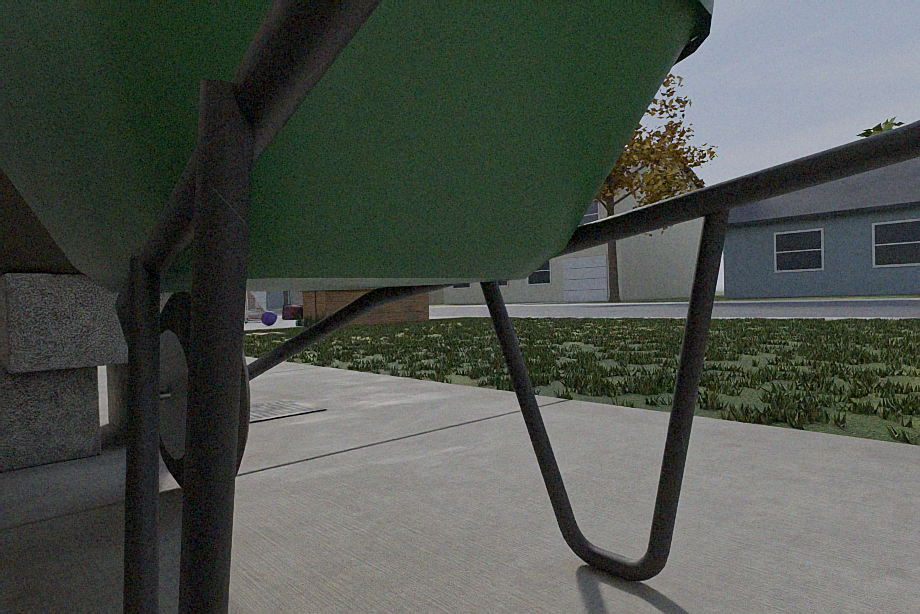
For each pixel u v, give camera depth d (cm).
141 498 40.8
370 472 105.3
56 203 57.2
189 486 25.2
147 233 41.5
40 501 94.9
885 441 115.2
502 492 92.2
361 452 119.4
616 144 55.0
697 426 133.0
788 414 137.4
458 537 75.3
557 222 54.8
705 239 53.9
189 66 32.1
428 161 42.0
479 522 80.2
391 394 192.4
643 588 60.8
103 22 32.0
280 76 20.3
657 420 140.6
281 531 79.2
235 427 25.6
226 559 26.5
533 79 44.2
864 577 61.7
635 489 91.6
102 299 120.9
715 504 84.1
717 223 53.1
